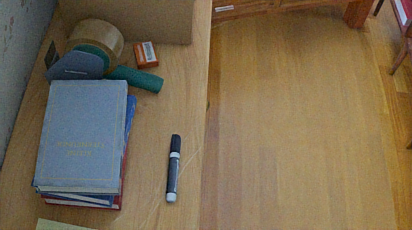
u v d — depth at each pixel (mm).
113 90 719
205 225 1453
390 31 2064
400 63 1821
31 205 687
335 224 1482
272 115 1721
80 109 694
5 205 682
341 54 1938
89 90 716
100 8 819
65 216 683
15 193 696
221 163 1588
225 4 1630
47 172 628
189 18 842
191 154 765
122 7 817
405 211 1521
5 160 728
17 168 722
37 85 823
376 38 2023
